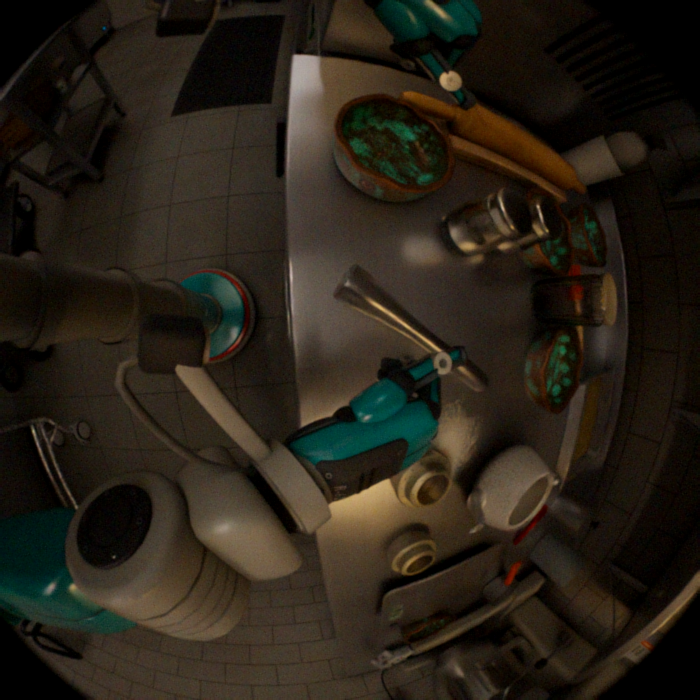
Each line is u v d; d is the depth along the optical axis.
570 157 0.268
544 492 0.251
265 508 0.065
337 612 0.285
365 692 0.296
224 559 0.061
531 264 0.268
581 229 0.275
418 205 0.237
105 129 0.660
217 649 0.426
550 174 0.238
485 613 0.355
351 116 0.186
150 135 0.778
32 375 0.738
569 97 0.157
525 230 0.166
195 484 0.069
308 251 0.217
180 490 0.068
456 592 0.322
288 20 0.756
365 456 0.092
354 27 0.141
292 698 0.261
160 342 0.052
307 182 0.208
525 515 0.256
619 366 0.341
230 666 0.359
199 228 0.948
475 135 0.204
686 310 0.160
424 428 0.103
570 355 0.300
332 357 0.233
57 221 0.689
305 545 1.119
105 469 0.923
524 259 0.273
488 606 0.374
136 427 0.965
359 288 0.197
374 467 0.095
